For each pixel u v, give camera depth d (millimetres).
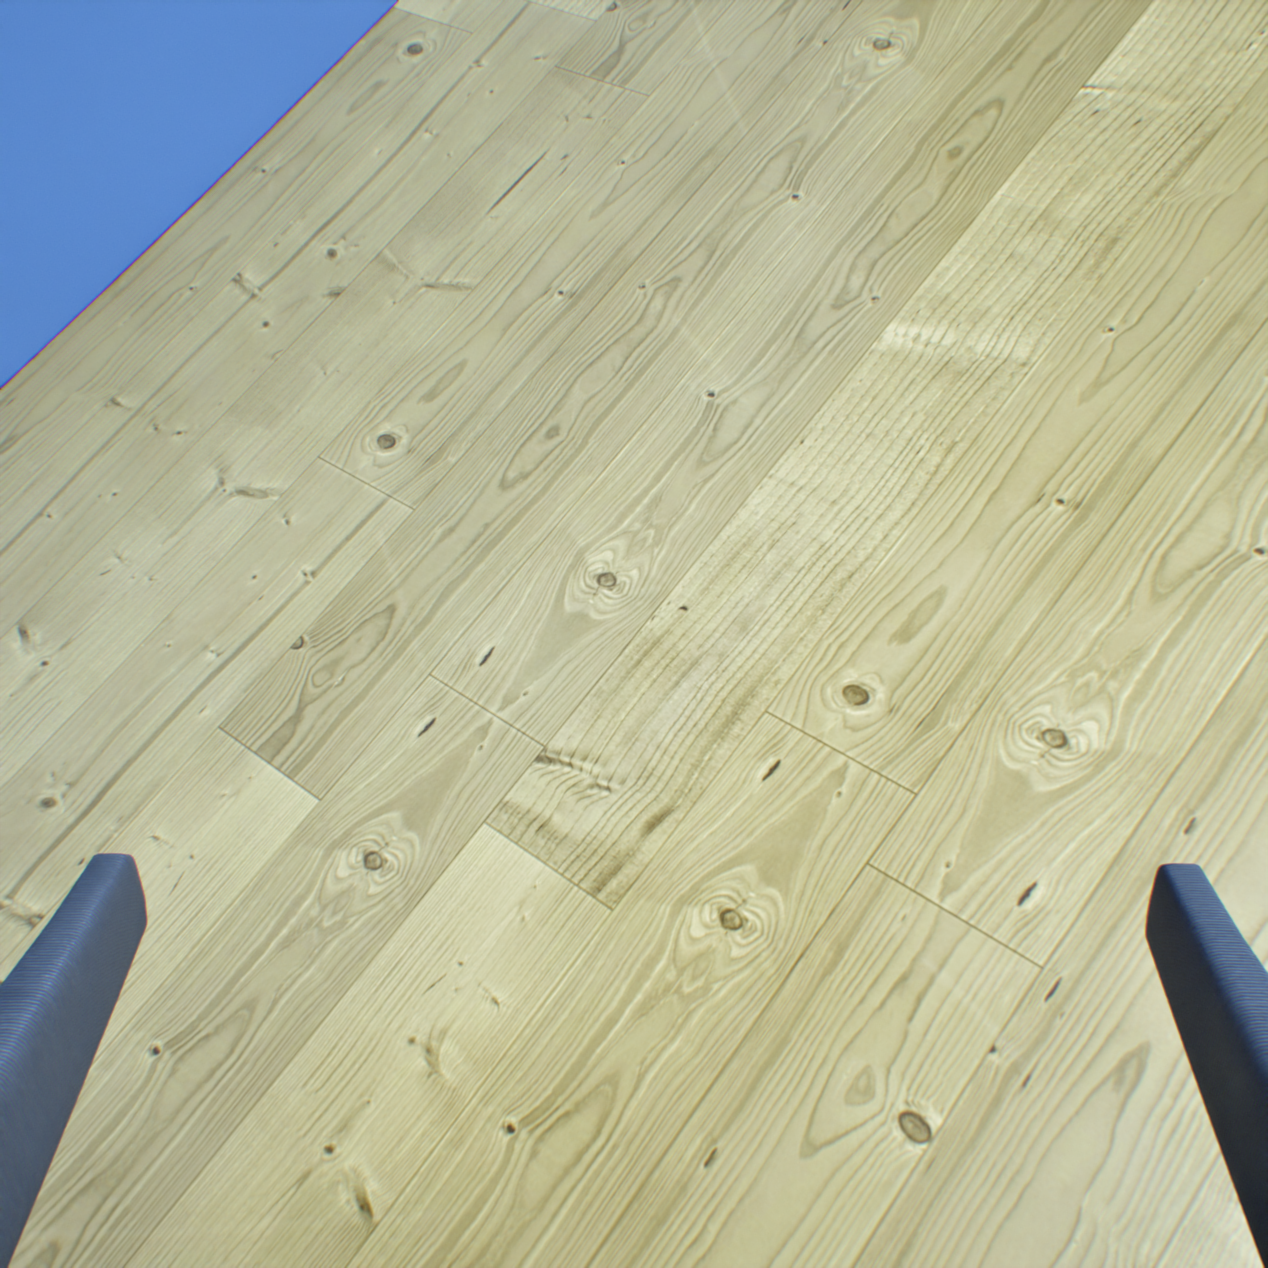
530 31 625
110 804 472
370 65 643
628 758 428
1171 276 466
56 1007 129
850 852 395
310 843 443
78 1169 409
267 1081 407
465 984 405
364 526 505
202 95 608
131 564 526
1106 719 395
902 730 409
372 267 575
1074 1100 349
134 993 433
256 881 442
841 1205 350
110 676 500
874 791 402
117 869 143
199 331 583
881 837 395
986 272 488
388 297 563
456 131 604
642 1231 360
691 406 493
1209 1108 130
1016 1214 340
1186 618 404
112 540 535
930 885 384
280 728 469
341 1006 412
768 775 413
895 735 409
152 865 455
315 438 534
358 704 466
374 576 492
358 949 420
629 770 426
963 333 477
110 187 594
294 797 454
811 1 584
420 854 431
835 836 398
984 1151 348
